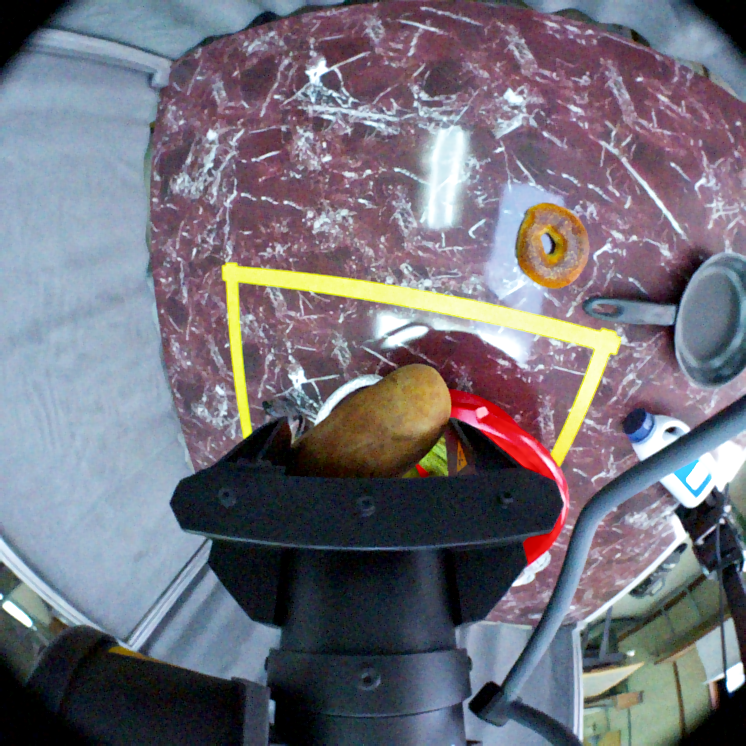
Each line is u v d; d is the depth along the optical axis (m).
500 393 0.435
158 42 0.256
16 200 0.211
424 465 0.435
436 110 0.304
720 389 0.312
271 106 0.346
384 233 0.390
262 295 0.480
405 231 0.382
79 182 0.317
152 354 0.597
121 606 0.481
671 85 0.176
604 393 0.386
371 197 0.374
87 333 0.420
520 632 0.702
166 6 0.174
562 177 0.296
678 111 0.191
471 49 0.252
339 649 0.056
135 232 0.474
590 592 0.571
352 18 0.259
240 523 0.067
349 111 0.329
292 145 0.367
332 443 0.134
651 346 0.337
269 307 0.485
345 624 0.061
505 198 0.330
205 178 0.420
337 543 0.065
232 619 0.669
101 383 0.468
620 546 0.486
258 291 0.479
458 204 0.350
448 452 0.149
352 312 0.449
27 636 1.216
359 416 0.136
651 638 1.418
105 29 0.158
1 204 0.187
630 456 0.408
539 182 0.308
